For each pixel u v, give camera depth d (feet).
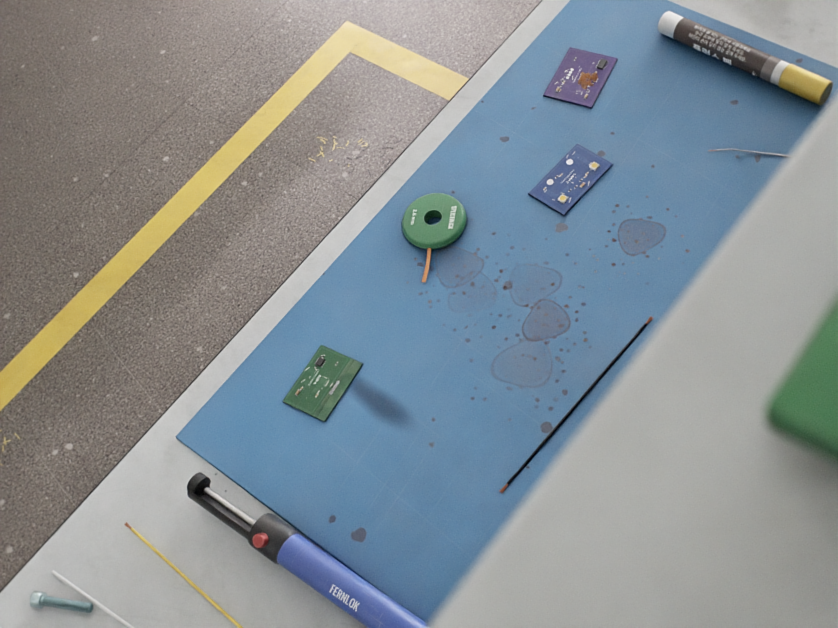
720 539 0.322
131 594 2.294
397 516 2.264
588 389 2.320
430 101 6.155
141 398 5.539
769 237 0.367
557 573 0.325
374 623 2.117
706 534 0.323
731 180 2.517
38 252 6.122
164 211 6.105
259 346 2.523
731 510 0.325
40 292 5.983
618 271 2.453
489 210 2.595
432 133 2.751
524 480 2.253
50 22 7.034
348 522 2.276
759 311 0.355
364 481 2.314
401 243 2.593
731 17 2.764
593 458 0.341
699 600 0.314
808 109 2.575
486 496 2.251
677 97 2.659
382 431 2.364
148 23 6.869
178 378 5.558
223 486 2.378
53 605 2.295
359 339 2.486
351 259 2.596
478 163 2.668
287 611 2.217
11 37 7.030
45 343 5.809
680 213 2.498
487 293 2.485
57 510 5.314
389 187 2.693
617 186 2.564
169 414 2.489
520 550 0.330
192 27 6.782
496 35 6.308
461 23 6.402
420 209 2.598
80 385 5.642
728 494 0.328
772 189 0.378
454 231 2.551
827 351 0.319
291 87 6.391
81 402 5.591
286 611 2.217
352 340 2.488
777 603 0.310
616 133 2.639
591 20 2.827
